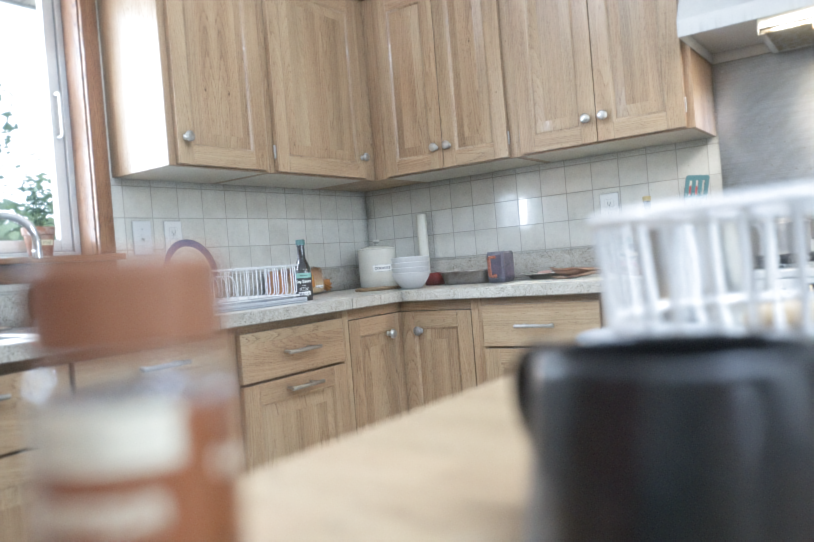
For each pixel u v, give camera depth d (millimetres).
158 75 2182
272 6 2553
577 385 191
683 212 320
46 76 2300
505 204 3003
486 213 3058
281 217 2967
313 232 3120
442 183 3177
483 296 2371
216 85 2323
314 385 2207
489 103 2669
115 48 2301
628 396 180
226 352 1960
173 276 156
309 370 2222
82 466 148
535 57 2556
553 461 196
